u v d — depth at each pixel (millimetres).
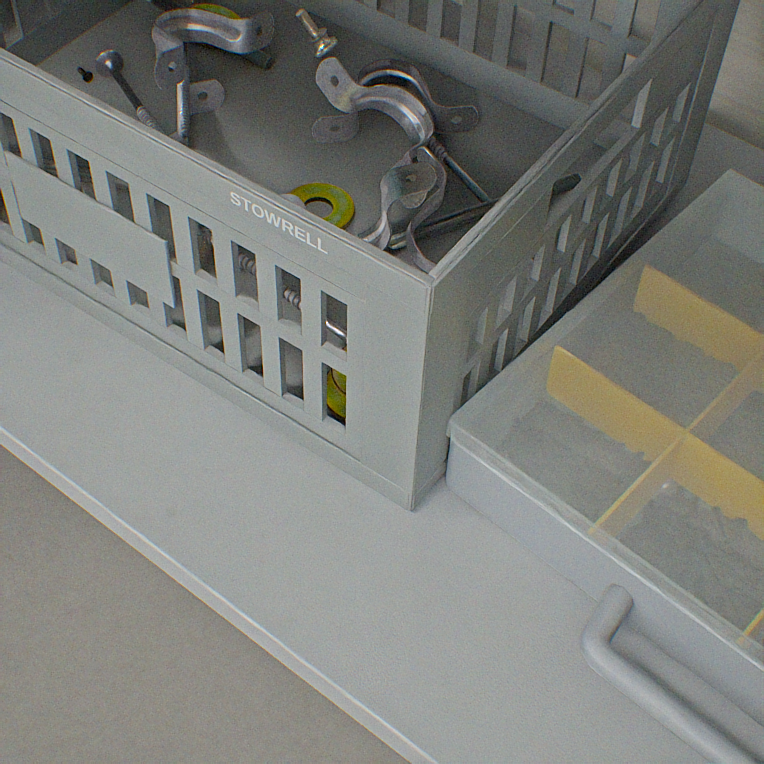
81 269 668
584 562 585
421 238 724
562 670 578
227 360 636
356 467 621
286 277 712
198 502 630
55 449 648
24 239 686
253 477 640
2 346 690
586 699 569
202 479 639
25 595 818
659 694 541
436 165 714
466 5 784
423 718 561
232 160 773
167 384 677
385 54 844
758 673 538
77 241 645
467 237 512
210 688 782
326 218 738
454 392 584
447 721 561
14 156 628
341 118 768
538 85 790
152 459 645
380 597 599
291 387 662
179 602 818
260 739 762
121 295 660
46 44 824
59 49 836
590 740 557
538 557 615
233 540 617
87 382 676
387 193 688
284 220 522
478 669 577
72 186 616
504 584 605
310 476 642
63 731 761
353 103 757
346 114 803
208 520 623
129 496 631
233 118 798
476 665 578
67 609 813
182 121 731
